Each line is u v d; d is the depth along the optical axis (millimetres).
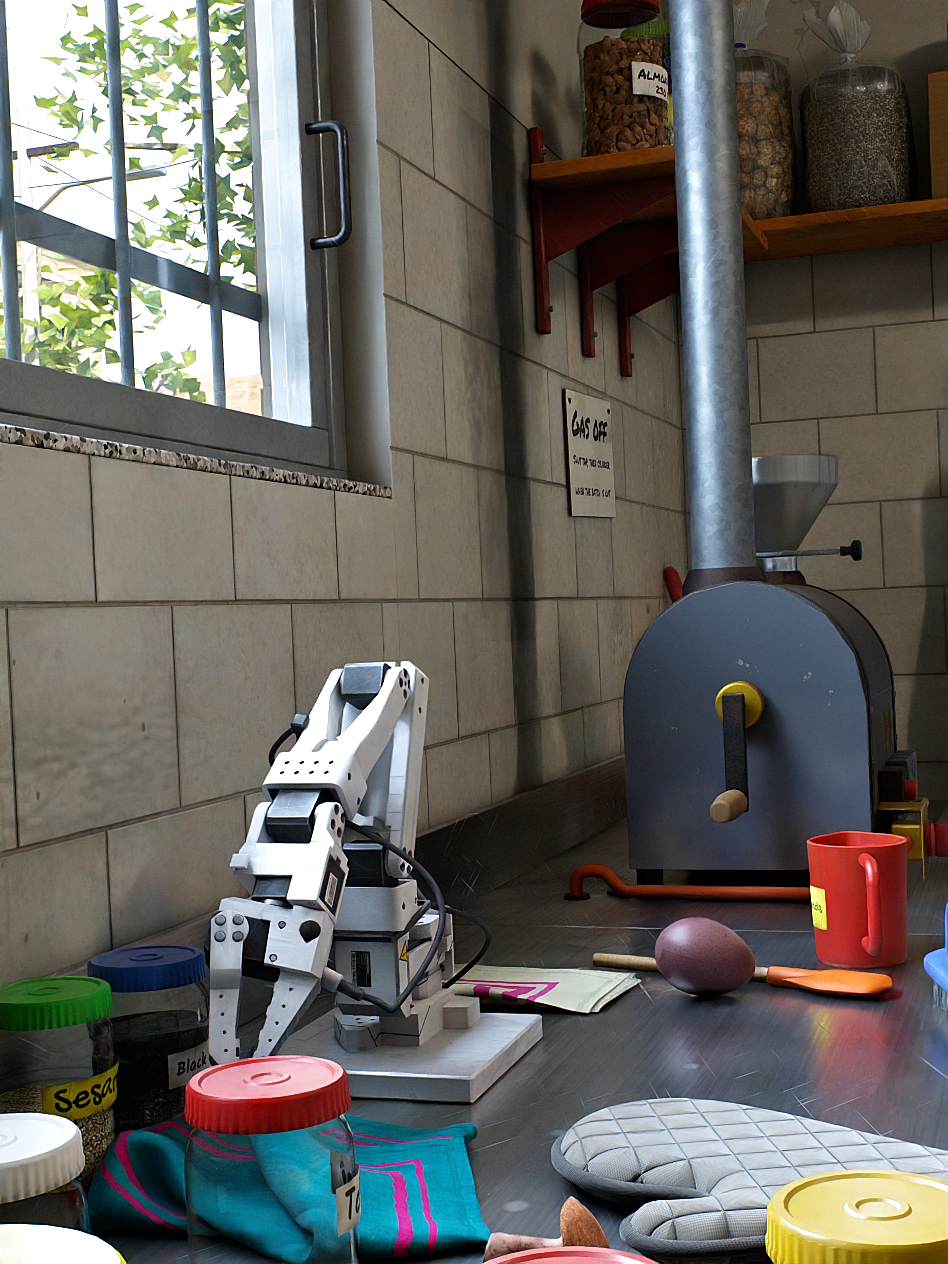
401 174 1658
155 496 1171
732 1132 850
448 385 1767
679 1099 911
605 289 2435
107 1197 820
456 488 1777
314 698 1412
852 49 2812
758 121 2665
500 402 1930
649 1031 1167
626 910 1642
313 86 1587
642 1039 1146
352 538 1503
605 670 2352
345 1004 1073
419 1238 769
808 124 2655
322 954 925
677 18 1748
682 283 1761
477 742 1812
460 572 1780
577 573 2229
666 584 2731
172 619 1189
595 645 2304
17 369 1106
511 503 1962
